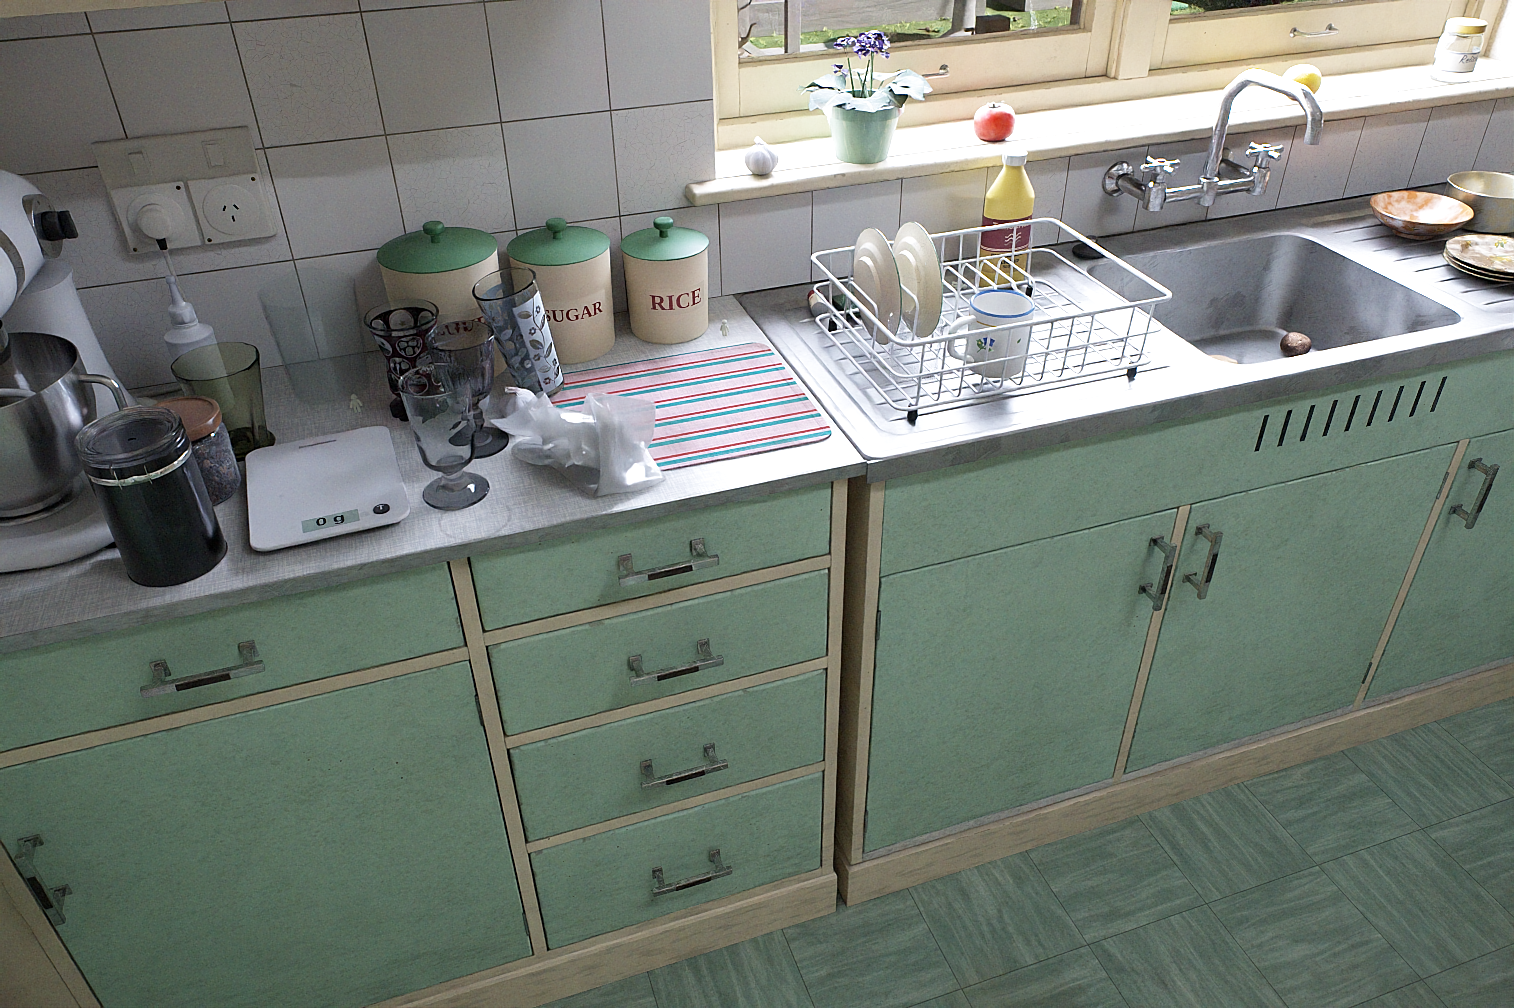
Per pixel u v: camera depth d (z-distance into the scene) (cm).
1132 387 151.5
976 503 148.5
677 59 153.6
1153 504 160.3
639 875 166.3
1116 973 178.1
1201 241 191.5
